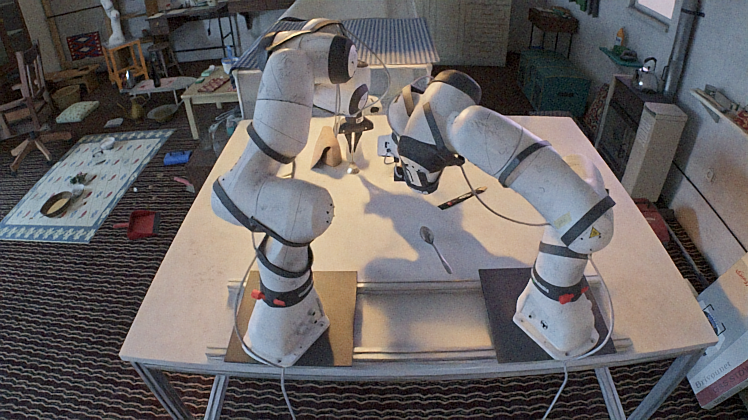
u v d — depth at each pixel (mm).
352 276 1138
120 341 1941
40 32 4780
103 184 3103
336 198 1479
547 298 924
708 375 1537
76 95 4548
